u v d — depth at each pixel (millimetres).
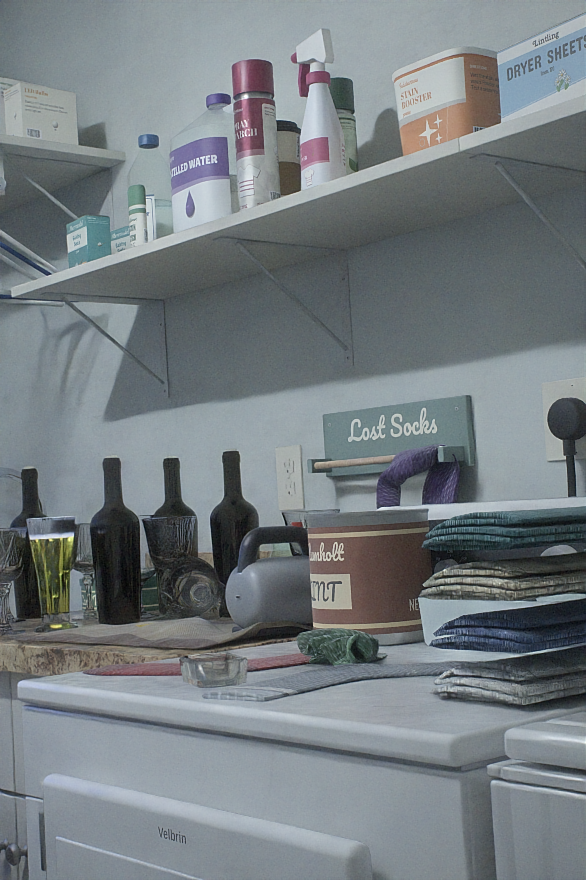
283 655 1584
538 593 1132
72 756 1454
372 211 2022
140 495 2813
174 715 1295
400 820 1068
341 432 2309
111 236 2681
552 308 1973
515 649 1140
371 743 1083
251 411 2522
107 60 2891
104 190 2907
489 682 1147
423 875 1049
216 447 2608
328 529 1695
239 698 1268
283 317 2447
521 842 973
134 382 2826
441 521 1802
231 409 2570
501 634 1129
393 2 2221
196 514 2661
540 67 1655
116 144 2868
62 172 2905
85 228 2531
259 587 1836
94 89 2932
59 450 3066
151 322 2775
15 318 3217
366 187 1865
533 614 1168
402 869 1067
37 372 3139
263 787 1201
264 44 2480
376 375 2261
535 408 1999
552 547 1632
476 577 1169
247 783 1219
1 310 3270
